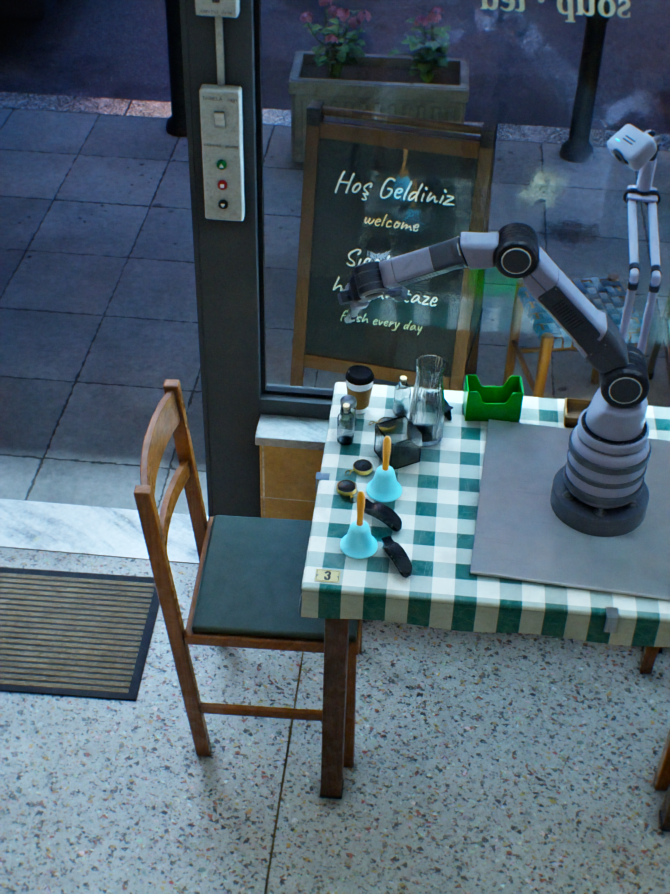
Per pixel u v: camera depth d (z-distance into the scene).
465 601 2.576
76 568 3.682
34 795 3.097
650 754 3.226
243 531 3.144
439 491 2.825
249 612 2.940
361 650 3.460
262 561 3.066
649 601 2.584
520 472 2.864
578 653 3.476
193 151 2.948
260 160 2.971
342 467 2.880
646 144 2.713
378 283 2.463
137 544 3.758
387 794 3.120
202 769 3.164
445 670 3.421
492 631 2.612
